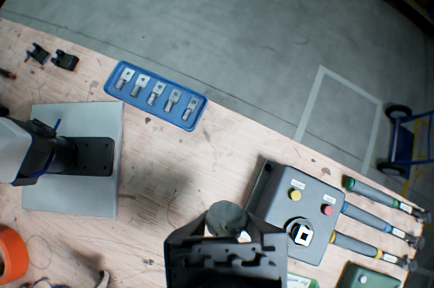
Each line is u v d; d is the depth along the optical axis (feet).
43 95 1.173
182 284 0.436
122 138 1.181
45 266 1.009
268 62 4.449
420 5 4.787
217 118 1.249
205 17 4.507
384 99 4.618
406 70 4.887
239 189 1.195
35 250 1.017
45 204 1.028
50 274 1.005
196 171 1.190
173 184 1.167
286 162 1.244
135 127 1.198
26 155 0.653
